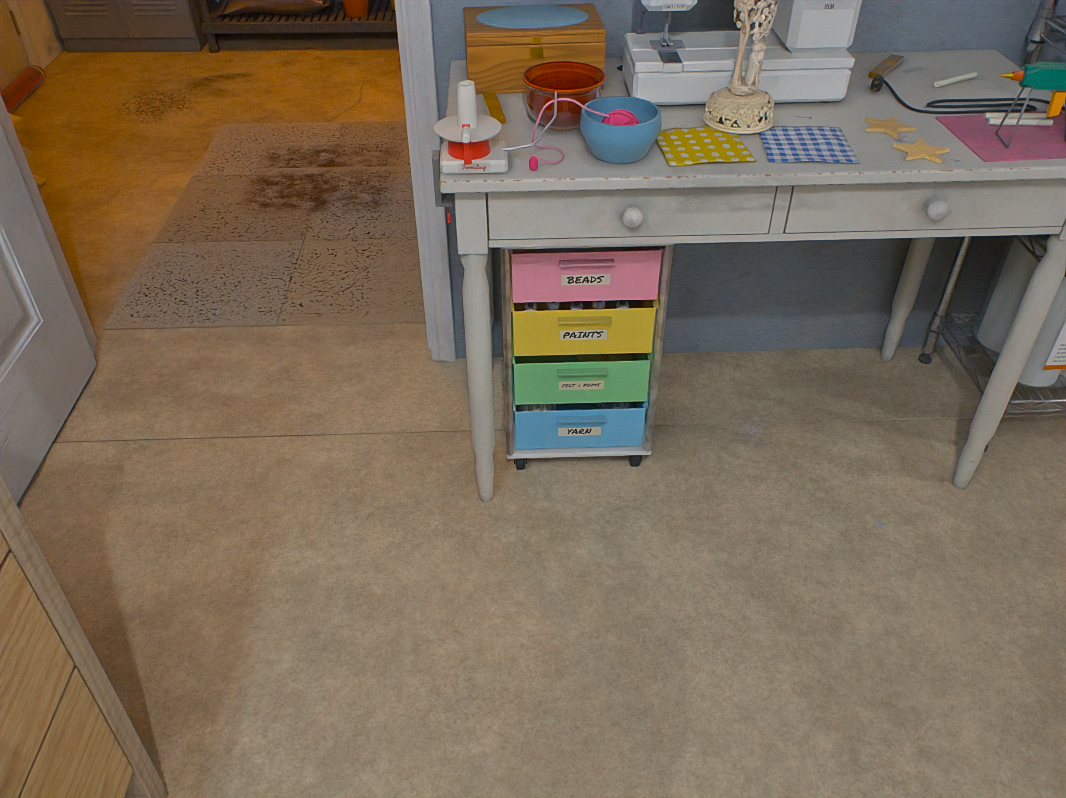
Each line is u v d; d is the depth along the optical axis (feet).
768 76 5.099
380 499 6.171
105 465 6.447
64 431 6.735
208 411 6.910
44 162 10.372
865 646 5.239
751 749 4.744
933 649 5.224
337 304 8.031
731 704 4.948
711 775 4.634
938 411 6.882
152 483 6.303
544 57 5.284
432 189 6.416
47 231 6.783
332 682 5.062
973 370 7.280
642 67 5.039
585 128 4.545
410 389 7.112
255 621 5.388
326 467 6.421
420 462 6.458
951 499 6.158
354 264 8.576
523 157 4.696
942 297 6.985
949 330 6.925
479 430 5.690
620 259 5.281
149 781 4.338
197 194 9.716
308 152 10.554
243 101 11.828
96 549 5.835
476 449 5.809
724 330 7.354
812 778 4.623
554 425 6.089
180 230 9.097
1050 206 4.825
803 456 6.495
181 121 11.309
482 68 5.292
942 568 5.690
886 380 7.182
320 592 5.553
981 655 5.193
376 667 5.136
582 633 5.311
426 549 5.820
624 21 5.772
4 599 3.146
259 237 8.984
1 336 5.965
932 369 7.292
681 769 4.659
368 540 5.882
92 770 3.765
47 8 12.908
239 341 7.627
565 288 5.394
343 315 7.900
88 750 3.733
